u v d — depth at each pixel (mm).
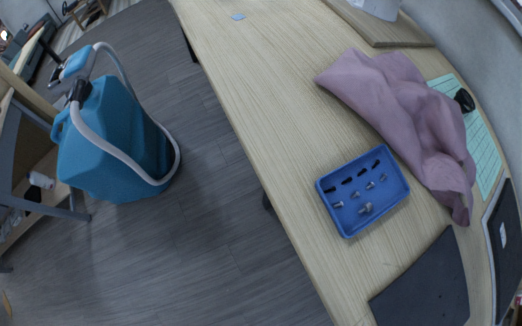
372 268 226
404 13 398
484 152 278
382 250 233
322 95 297
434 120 240
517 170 243
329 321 886
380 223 243
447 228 229
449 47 341
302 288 945
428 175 253
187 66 1340
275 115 285
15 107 481
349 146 273
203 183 1096
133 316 862
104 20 1708
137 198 1024
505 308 143
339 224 228
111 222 1019
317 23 357
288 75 307
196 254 990
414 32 363
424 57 352
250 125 280
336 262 230
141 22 1587
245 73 307
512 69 159
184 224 1032
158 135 1047
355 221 240
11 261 817
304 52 325
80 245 963
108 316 842
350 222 240
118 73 1354
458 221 238
